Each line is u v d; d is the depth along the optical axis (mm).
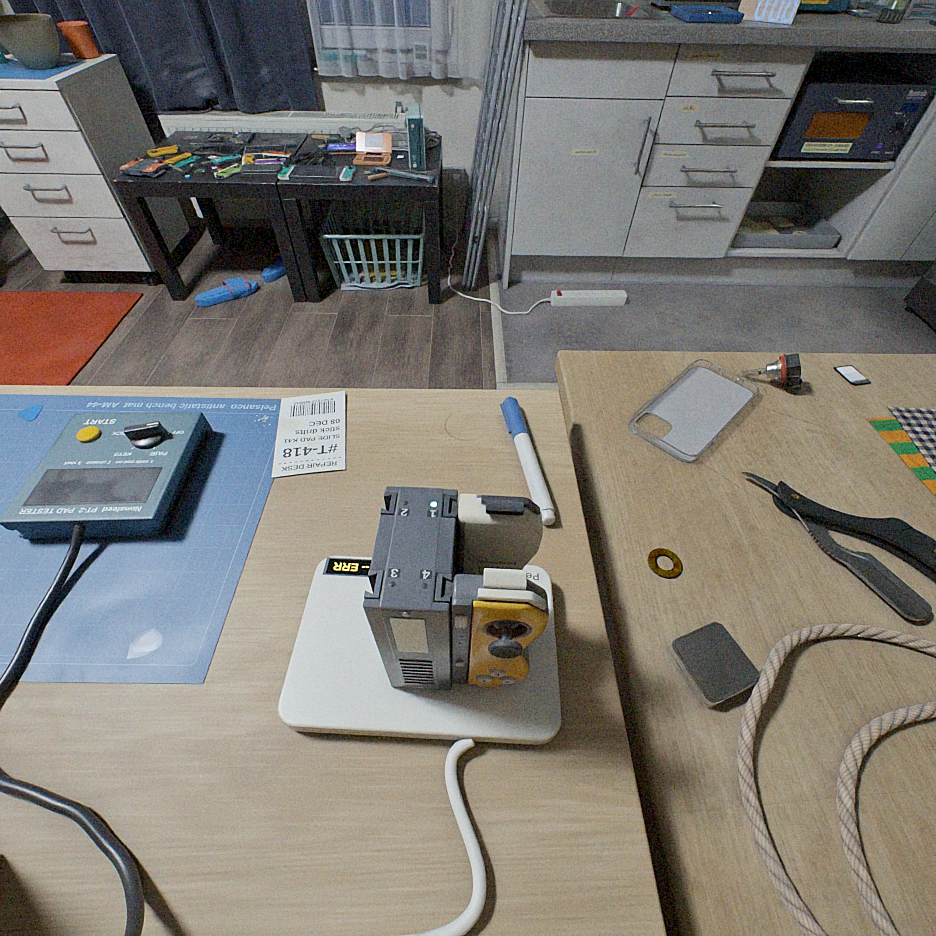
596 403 505
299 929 215
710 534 402
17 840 234
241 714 271
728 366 550
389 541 204
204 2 1761
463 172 2200
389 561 197
